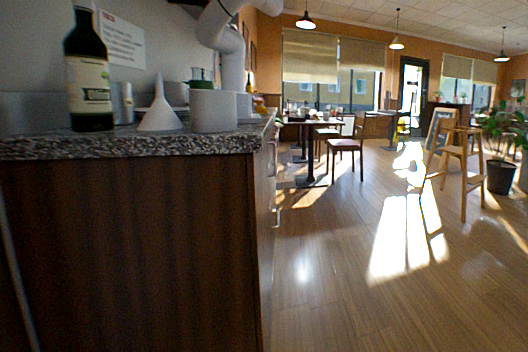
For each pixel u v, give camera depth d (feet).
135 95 2.224
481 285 3.644
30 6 1.213
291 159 11.105
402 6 13.143
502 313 3.107
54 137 1.120
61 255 1.199
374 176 9.162
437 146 10.747
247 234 1.617
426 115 19.890
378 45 17.156
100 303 1.305
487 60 22.107
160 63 2.756
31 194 1.115
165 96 2.511
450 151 6.263
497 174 7.489
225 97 1.563
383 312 3.139
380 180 8.722
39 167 1.116
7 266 1.137
